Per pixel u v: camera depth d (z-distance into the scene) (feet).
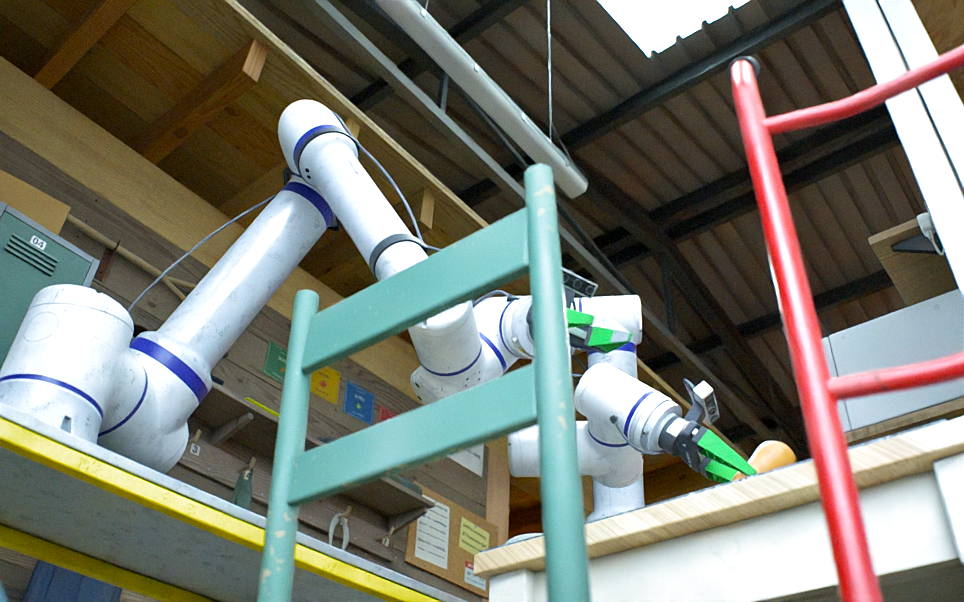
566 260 27.286
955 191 3.206
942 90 3.504
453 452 2.375
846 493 1.842
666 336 22.754
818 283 26.873
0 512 3.937
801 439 29.986
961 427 2.766
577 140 21.779
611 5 18.942
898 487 2.934
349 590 4.519
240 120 10.968
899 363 5.936
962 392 5.531
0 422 3.160
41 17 9.786
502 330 4.300
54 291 4.046
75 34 9.202
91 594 7.612
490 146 22.579
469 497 13.438
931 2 4.360
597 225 26.342
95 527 4.009
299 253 5.231
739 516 3.244
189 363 4.609
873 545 2.888
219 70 10.187
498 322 4.340
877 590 1.717
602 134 21.544
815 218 25.444
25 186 7.838
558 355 2.252
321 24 18.494
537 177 2.606
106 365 4.015
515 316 4.222
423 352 4.048
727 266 26.989
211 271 4.982
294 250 5.181
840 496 1.842
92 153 10.027
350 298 3.007
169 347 4.581
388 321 2.776
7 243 7.040
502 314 4.328
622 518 3.478
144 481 3.530
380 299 2.877
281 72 10.335
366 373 12.575
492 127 19.094
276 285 5.134
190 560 4.288
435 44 10.002
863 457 2.941
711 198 24.376
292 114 5.046
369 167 11.546
